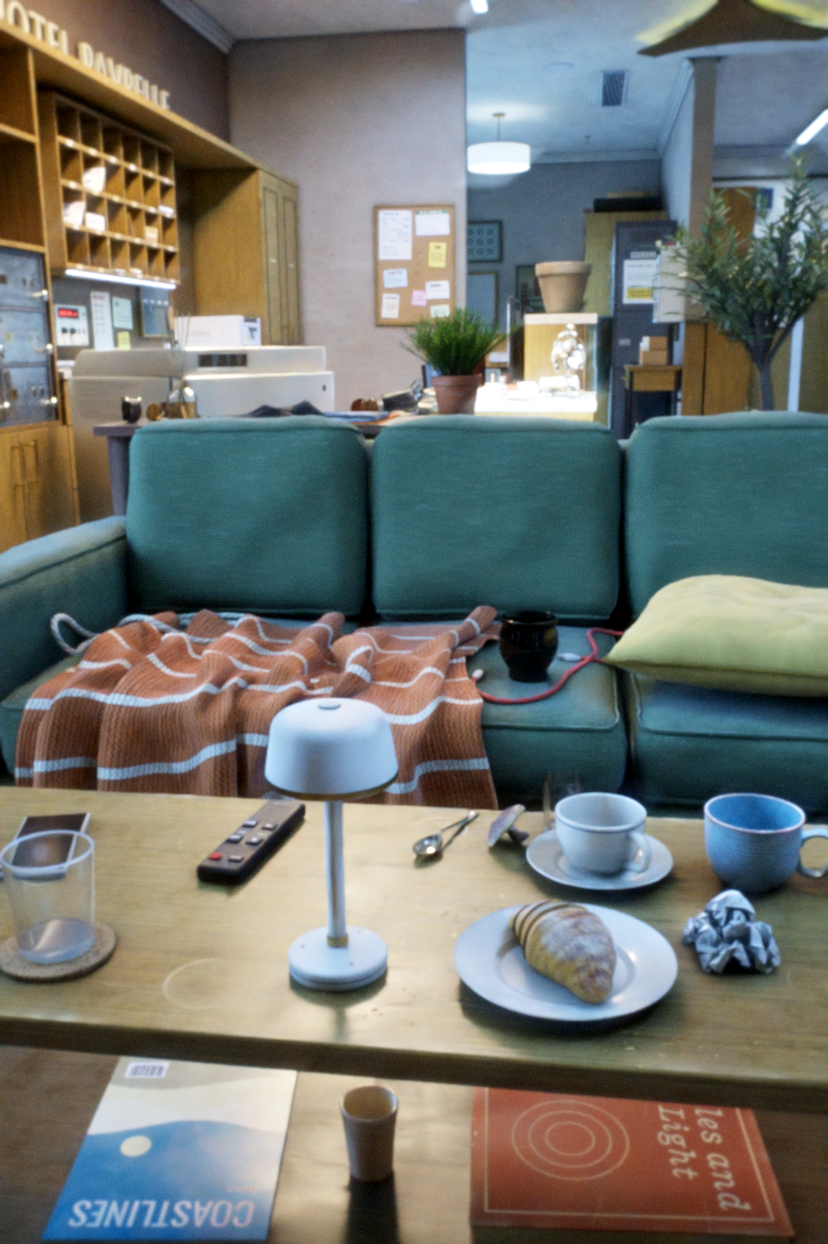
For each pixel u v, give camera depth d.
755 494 2.029
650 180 11.477
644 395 9.315
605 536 2.090
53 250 4.492
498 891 1.079
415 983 0.924
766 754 1.554
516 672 1.741
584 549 2.086
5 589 1.808
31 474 3.916
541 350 4.937
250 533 2.172
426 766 1.618
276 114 7.243
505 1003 0.864
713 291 2.555
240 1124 1.184
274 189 6.797
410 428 2.137
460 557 2.116
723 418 2.061
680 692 1.718
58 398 4.139
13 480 3.794
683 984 0.916
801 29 6.740
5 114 3.915
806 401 11.914
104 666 1.737
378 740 0.873
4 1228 1.053
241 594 2.187
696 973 0.932
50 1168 1.132
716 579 1.828
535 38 7.232
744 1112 1.151
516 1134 1.124
